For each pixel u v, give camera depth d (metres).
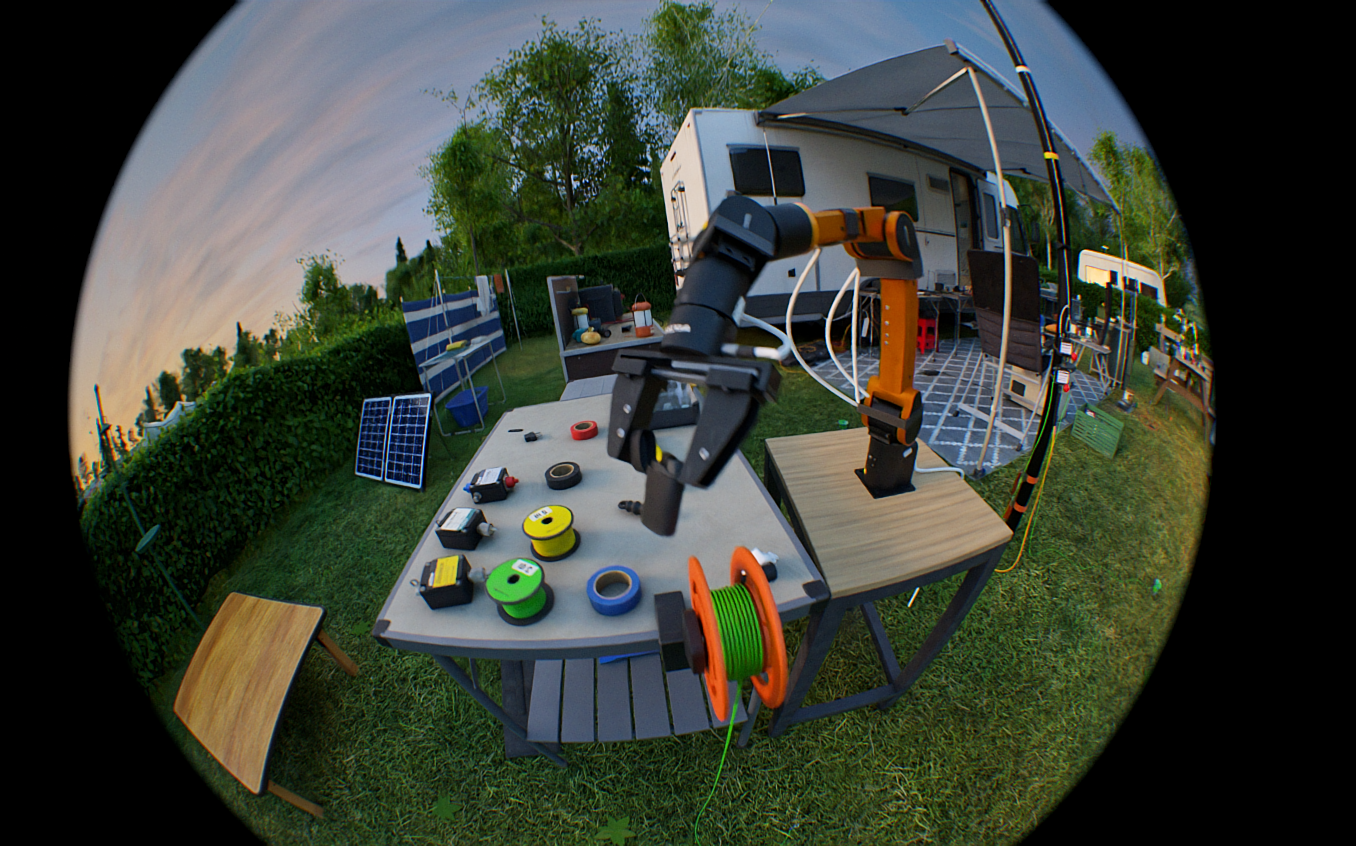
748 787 0.490
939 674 0.582
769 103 10.667
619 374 0.320
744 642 0.191
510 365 5.171
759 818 0.398
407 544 1.512
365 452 2.269
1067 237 0.434
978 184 2.731
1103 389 1.466
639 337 1.613
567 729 0.501
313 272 8.394
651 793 0.511
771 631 0.178
